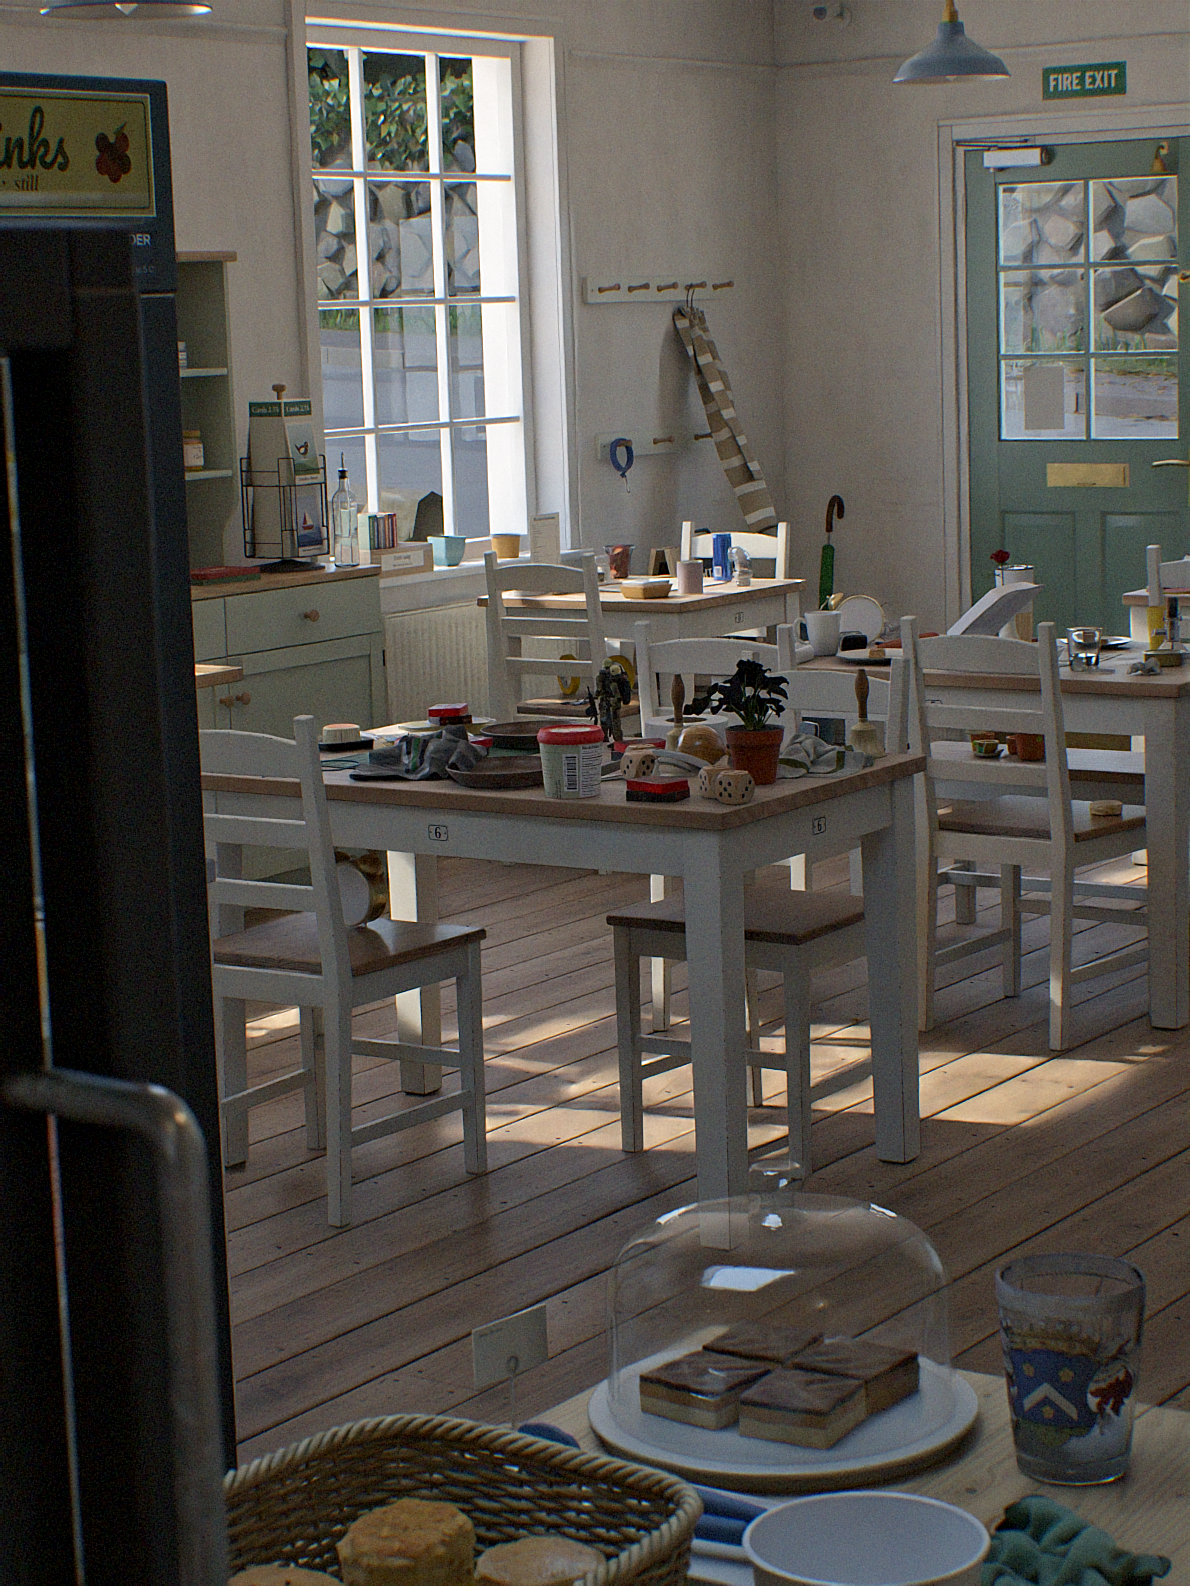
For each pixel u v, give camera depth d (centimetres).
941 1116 605.2
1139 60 1009.7
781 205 1093.7
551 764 527.5
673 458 1050.2
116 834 72.5
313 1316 496.7
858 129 1071.9
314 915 588.5
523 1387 460.8
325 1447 165.4
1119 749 1049.7
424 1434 167.4
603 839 525.2
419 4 919.7
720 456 1039.6
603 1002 713.6
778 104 1088.5
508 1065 657.2
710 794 522.4
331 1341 484.5
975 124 1044.2
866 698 563.4
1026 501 1056.2
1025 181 1040.4
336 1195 544.0
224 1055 580.8
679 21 1037.0
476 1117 573.4
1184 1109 603.9
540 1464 164.1
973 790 756.5
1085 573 1047.6
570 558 996.2
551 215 986.9
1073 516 1048.3
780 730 534.9
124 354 71.8
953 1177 562.7
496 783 540.9
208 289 834.0
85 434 71.0
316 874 535.5
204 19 848.6
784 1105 616.9
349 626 858.5
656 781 522.1
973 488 1067.0
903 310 1072.2
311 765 529.9
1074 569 1050.6
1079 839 650.6
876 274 1076.1
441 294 963.2
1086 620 1049.9
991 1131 593.1
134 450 72.2
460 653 940.6
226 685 818.5
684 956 572.9
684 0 1038.7
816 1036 674.2
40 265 69.4
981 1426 187.4
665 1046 578.8
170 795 308.8
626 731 874.8
